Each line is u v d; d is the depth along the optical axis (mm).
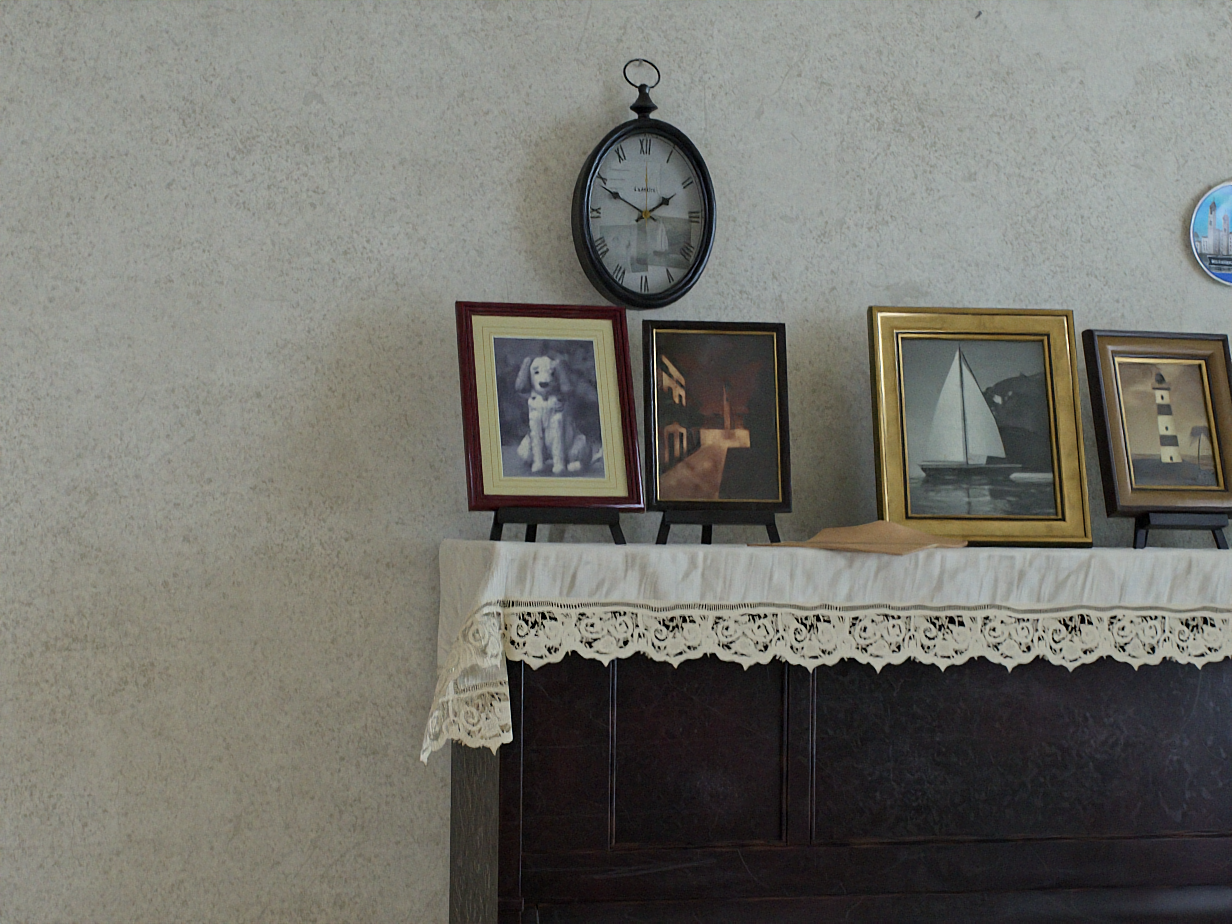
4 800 3227
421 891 3365
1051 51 3626
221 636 3303
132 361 3280
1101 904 3223
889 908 3149
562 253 3432
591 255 3367
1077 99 3635
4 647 3231
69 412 3258
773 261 3510
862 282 3544
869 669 3164
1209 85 3690
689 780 3100
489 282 3405
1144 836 3252
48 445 3250
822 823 3144
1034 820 3218
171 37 3301
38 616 3243
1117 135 3650
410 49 3383
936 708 3186
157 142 3294
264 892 3311
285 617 3325
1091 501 3628
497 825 3015
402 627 3365
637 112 3425
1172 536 3660
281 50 3338
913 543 3176
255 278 3323
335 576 3343
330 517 3343
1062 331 3475
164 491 3287
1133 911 3232
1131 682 3256
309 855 3327
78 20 3270
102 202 3274
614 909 3058
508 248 3413
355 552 3351
